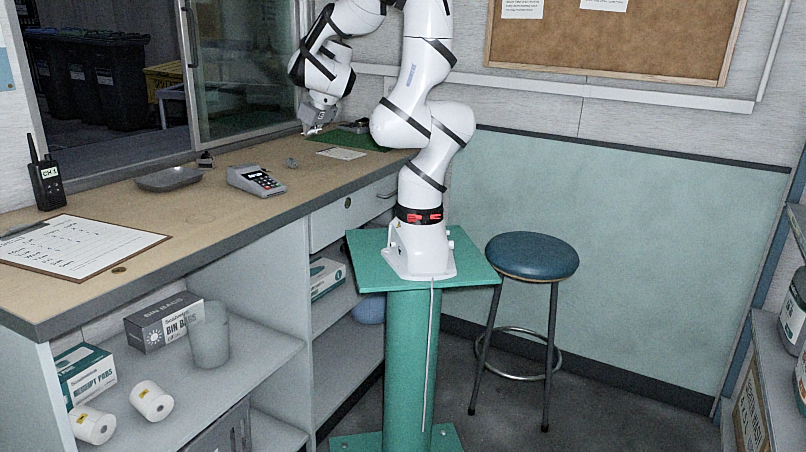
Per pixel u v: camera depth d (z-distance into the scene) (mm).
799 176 1595
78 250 1041
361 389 2007
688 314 1919
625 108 1798
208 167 1588
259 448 1630
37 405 914
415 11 1094
